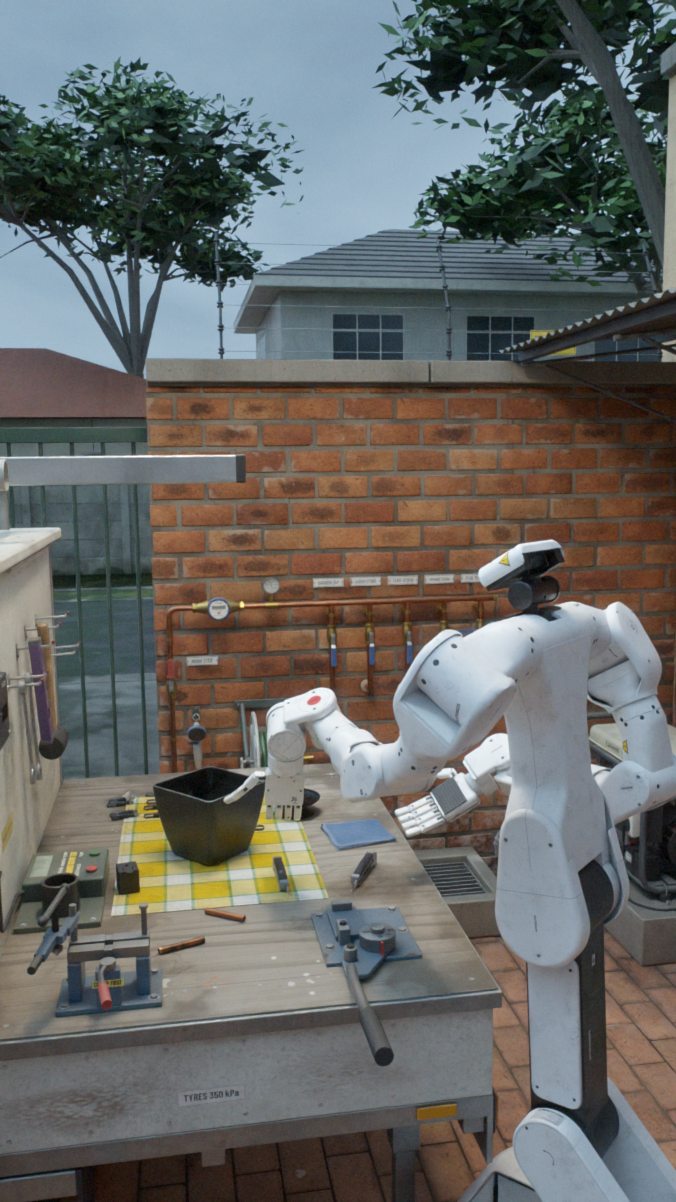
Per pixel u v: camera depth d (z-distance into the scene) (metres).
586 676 1.679
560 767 1.599
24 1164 1.561
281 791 1.995
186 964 1.744
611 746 3.889
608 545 4.153
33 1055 1.528
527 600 1.601
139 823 2.437
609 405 4.068
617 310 2.925
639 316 2.934
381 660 4.048
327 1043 1.622
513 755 1.648
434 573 4.041
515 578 1.634
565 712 1.605
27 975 1.713
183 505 3.831
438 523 4.016
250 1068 1.605
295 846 2.277
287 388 3.838
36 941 1.836
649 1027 3.110
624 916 3.600
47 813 2.476
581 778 1.643
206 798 2.339
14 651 2.060
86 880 1.991
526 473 4.051
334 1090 1.635
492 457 4.014
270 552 3.916
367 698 4.063
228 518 3.866
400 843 2.294
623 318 3.037
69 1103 1.561
